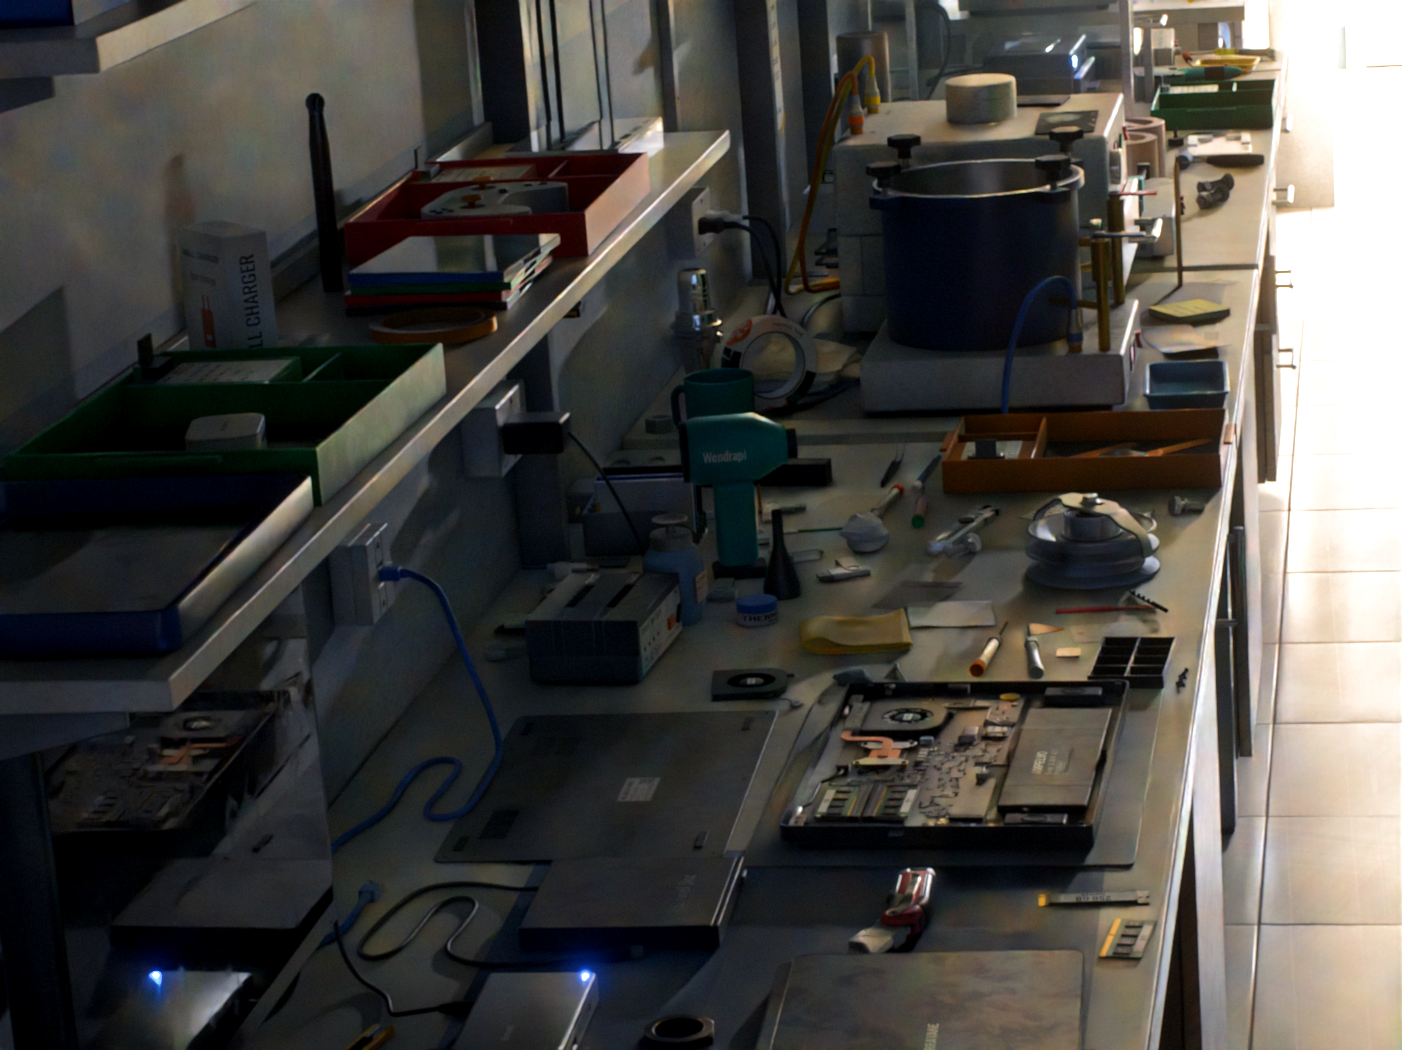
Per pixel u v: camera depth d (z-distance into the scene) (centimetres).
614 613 321.2
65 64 176.7
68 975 195.4
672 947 259.3
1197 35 750.4
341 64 304.2
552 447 341.4
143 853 207.4
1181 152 557.5
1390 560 618.4
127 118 251.8
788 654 326.6
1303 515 649.9
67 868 195.4
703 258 465.3
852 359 433.1
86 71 176.6
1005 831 273.1
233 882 223.4
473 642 337.2
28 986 194.8
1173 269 484.7
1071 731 295.0
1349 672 560.4
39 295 234.5
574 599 327.6
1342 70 1161.9
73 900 196.2
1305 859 484.0
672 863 271.3
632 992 252.1
